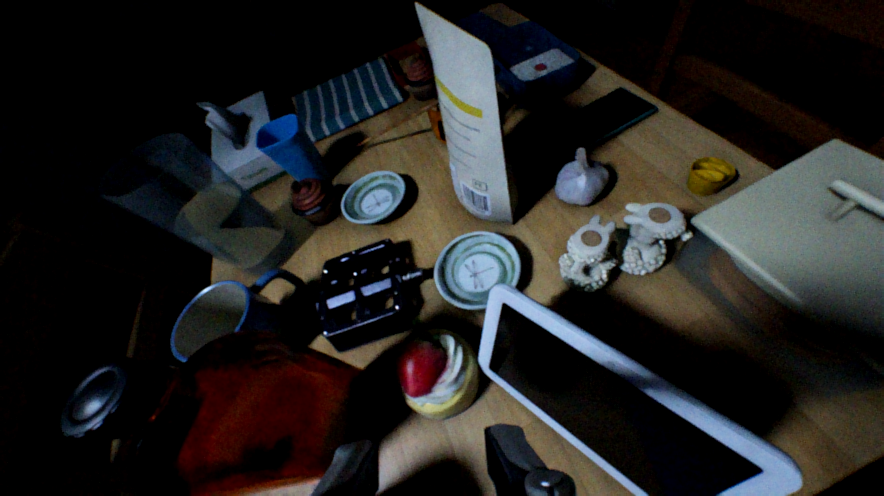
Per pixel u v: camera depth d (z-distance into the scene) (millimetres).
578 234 265
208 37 1370
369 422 303
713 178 330
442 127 522
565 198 366
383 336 339
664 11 1780
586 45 1774
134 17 1299
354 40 2173
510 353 245
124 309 1329
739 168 360
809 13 433
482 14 684
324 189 439
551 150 440
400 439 289
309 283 411
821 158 260
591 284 296
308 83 1743
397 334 345
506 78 498
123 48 1767
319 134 580
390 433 294
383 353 337
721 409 250
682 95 1403
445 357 272
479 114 264
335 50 2104
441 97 309
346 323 333
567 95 496
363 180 466
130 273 597
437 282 342
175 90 1627
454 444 278
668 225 251
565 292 328
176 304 1376
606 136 421
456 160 340
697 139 395
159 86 1656
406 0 2740
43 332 439
